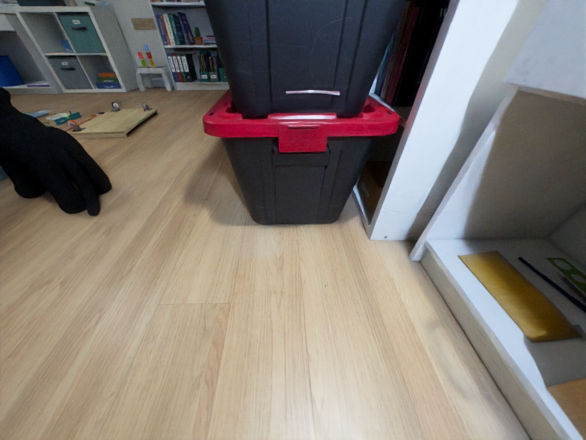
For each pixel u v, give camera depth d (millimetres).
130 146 1343
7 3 2273
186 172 1085
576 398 306
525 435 370
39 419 386
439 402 403
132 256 672
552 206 522
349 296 567
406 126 500
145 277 613
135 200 901
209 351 469
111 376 435
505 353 387
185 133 1520
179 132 1536
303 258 665
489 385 423
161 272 626
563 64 280
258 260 659
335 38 418
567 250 553
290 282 600
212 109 563
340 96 503
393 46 617
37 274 622
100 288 587
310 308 543
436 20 491
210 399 407
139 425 380
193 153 1261
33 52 2315
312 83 476
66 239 729
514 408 392
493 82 419
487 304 450
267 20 398
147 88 2832
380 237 714
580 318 427
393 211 639
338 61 450
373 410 395
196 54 2701
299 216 743
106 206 870
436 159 527
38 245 708
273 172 603
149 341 485
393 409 396
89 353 467
